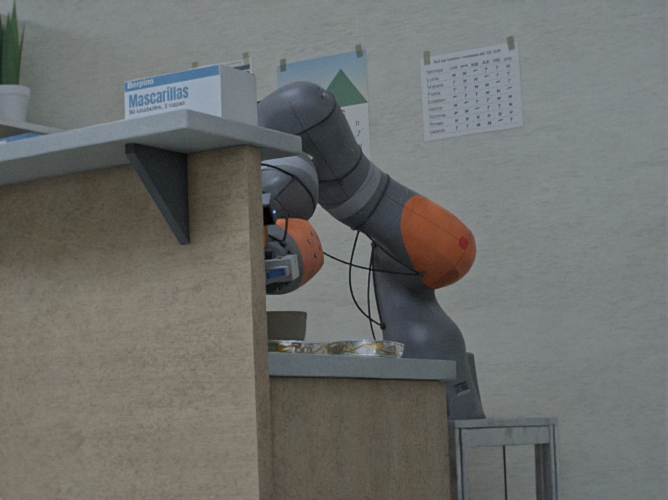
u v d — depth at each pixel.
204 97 2.405
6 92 4.597
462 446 3.067
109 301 2.545
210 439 2.418
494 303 3.955
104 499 2.519
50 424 2.592
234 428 2.396
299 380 2.504
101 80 4.696
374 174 3.247
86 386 2.557
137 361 2.505
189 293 2.462
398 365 2.748
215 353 2.426
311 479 2.504
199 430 2.430
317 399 2.542
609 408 3.769
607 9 3.855
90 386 2.553
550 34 3.932
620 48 3.829
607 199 3.817
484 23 4.033
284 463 2.446
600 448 3.772
